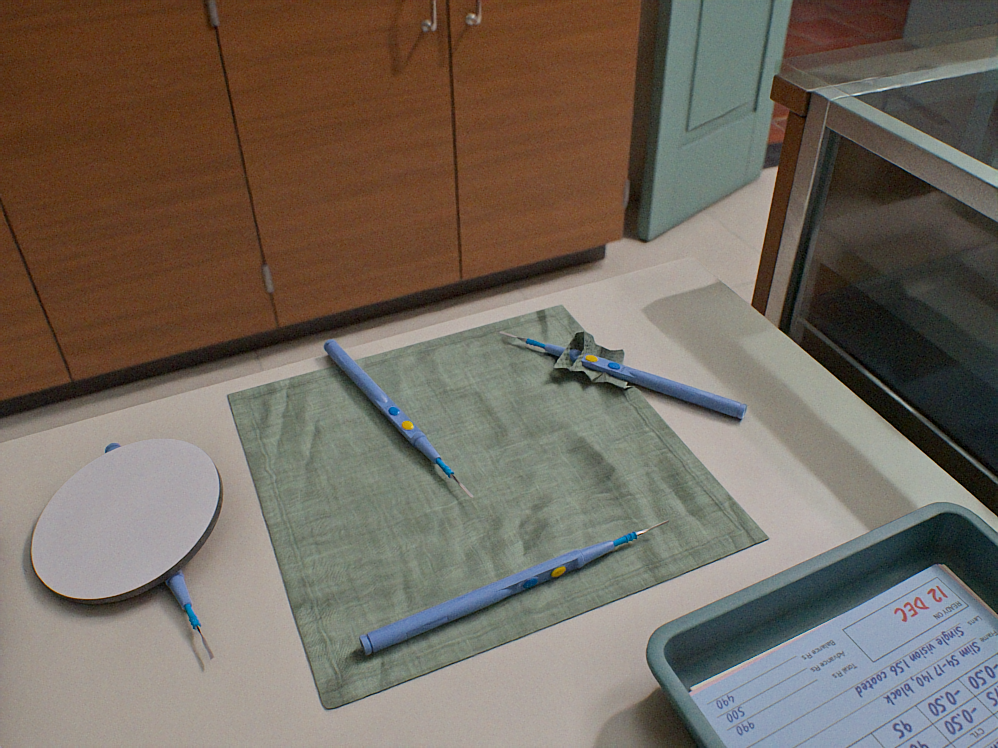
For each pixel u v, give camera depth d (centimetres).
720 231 216.3
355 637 38.7
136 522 42.4
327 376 53.2
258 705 36.2
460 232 177.9
